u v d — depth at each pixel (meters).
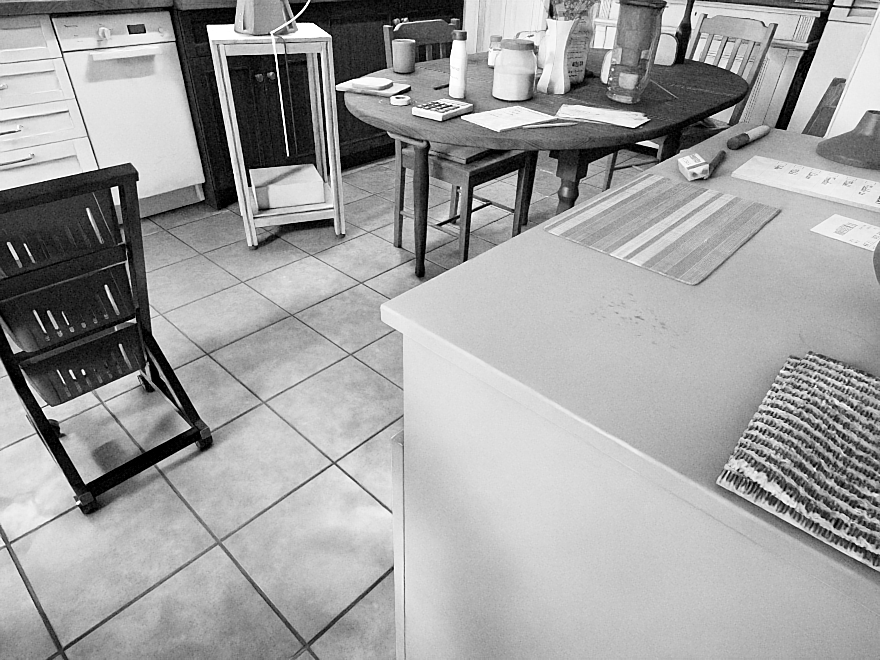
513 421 0.433
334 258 2.406
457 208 2.690
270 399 1.675
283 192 2.427
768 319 0.484
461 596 0.615
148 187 2.535
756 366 0.429
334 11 2.775
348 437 1.555
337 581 1.209
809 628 0.325
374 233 2.615
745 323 0.478
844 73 2.704
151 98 2.393
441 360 0.465
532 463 0.438
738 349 0.447
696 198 0.704
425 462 0.551
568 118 1.504
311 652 1.090
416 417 0.529
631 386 0.406
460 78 1.627
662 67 2.162
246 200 2.320
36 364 1.287
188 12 2.299
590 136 1.376
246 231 2.391
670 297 0.510
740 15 2.981
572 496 0.421
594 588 0.448
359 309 2.085
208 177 2.700
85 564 1.226
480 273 0.537
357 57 2.983
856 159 0.823
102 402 1.646
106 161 2.366
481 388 0.444
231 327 1.969
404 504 0.621
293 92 2.794
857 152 0.826
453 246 2.528
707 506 0.334
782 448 0.329
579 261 0.562
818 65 2.760
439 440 0.517
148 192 2.544
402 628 0.783
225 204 2.847
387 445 1.534
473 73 1.974
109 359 1.392
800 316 0.489
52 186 0.996
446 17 3.321
